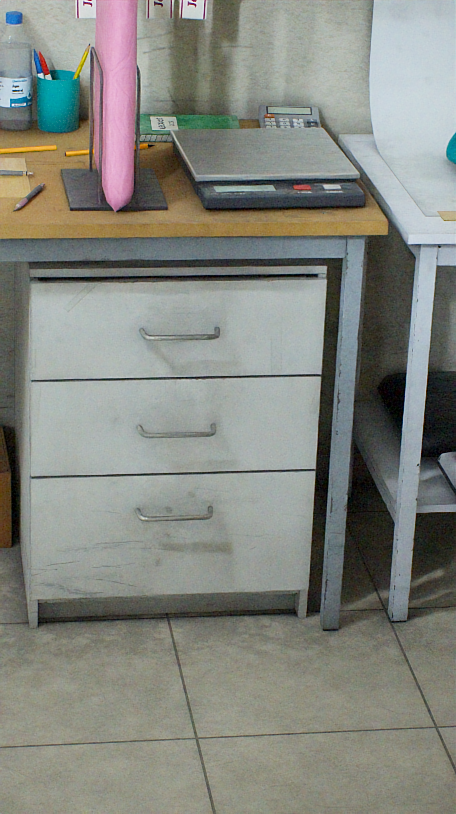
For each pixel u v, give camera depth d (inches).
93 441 136.76
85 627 142.85
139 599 144.35
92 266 132.91
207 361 135.62
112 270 132.79
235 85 151.38
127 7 124.35
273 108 151.09
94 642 140.98
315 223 130.05
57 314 132.78
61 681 136.07
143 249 130.51
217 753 128.77
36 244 129.35
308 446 139.20
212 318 134.45
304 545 142.23
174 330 134.40
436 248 134.06
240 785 125.59
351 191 132.35
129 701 134.08
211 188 131.81
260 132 142.23
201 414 137.10
